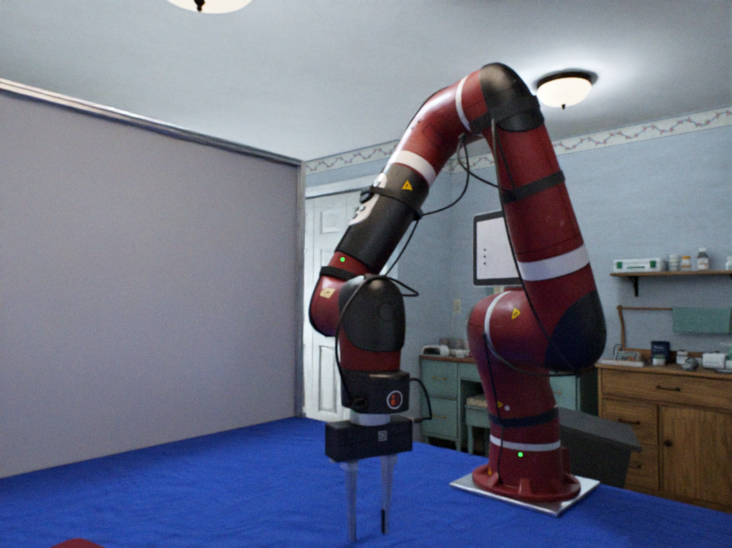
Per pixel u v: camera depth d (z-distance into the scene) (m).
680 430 2.937
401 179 0.888
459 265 4.373
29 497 1.011
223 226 1.531
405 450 0.738
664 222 3.413
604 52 2.553
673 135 3.400
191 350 1.447
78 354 1.235
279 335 1.674
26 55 2.641
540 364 0.905
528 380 1.038
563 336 0.844
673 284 3.368
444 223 4.373
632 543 0.836
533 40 2.437
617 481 2.235
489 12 2.203
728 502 2.791
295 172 1.739
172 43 2.494
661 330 3.401
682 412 2.937
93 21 2.307
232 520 0.907
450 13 2.212
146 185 1.364
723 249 3.206
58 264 1.208
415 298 4.040
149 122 1.358
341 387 0.723
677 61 2.648
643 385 3.064
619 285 3.572
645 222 3.485
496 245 1.133
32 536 0.847
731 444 2.788
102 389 1.273
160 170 1.393
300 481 1.101
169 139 1.414
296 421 1.639
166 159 1.406
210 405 1.487
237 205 1.568
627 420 3.112
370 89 3.010
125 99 3.201
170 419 1.399
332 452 0.699
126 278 1.321
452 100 0.861
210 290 1.495
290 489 1.055
